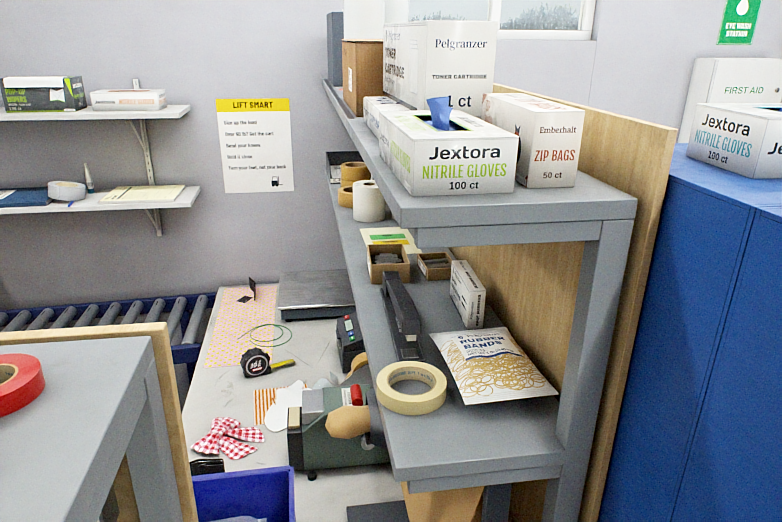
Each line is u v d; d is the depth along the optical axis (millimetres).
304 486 1439
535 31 2410
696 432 600
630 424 724
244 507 1278
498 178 644
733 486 551
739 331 533
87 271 2461
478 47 841
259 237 2520
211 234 2481
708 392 579
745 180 598
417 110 898
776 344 491
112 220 2393
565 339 861
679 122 2610
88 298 2509
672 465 643
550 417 832
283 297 2287
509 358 881
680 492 631
